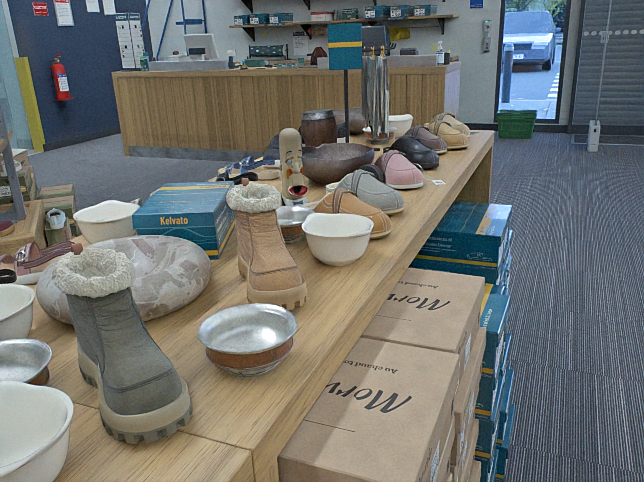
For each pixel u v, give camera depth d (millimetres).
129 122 6290
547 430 1842
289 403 728
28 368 784
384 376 889
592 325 2463
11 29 6492
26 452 640
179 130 6067
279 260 960
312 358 819
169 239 1102
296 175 1428
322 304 980
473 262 1902
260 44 7841
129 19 5947
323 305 976
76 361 838
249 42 7895
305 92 5376
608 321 2490
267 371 790
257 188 1107
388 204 1395
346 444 746
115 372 670
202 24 8081
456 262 1925
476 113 7039
